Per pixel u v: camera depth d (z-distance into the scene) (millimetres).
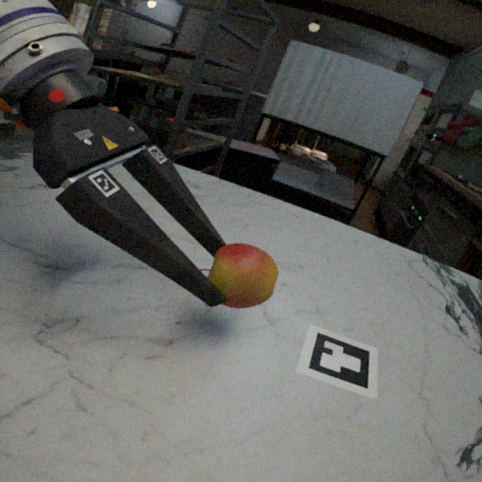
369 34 5336
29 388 208
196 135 1626
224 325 342
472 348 428
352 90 2484
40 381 217
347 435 251
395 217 2827
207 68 7794
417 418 284
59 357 243
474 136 2157
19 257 333
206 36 863
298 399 277
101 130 227
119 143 238
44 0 183
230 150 2050
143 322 312
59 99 202
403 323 441
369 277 542
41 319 271
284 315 387
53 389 215
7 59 170
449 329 460
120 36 7662
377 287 518
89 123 218
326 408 275
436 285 598
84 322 287
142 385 247
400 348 386
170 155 1068
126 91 1402
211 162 2119
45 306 286
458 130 2200
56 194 488
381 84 2395
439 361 380
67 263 353
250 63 7486
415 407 297
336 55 2389
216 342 317
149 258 228
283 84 2615
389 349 379
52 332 263
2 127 3037
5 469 148
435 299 541
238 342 325
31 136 713
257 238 552
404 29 4117
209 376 276
